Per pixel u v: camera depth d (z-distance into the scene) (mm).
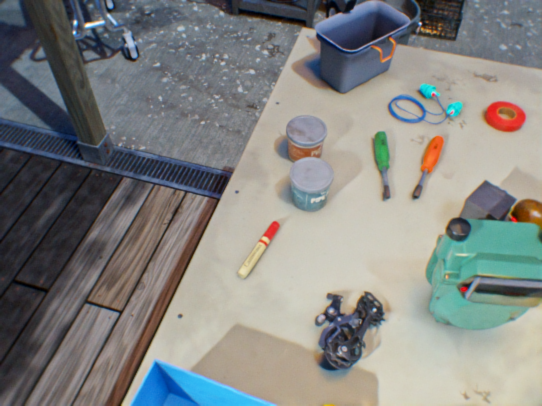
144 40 2851
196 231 2038
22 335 1756
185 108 2498
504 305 768
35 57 2743
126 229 2043
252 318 872
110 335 1780
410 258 951
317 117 1192
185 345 841
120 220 2068
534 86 1272
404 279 923
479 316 798
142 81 2625
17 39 2845
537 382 809
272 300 894
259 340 848
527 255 715
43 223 2055
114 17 2992
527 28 2965
